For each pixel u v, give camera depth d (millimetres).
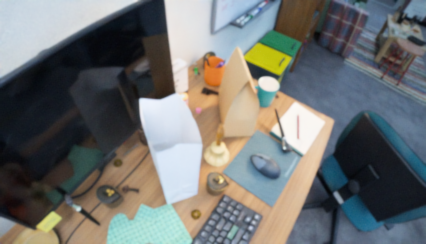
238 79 635
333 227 1188
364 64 2495
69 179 458
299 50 2030
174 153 447
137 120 594
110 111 494
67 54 343
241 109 706
